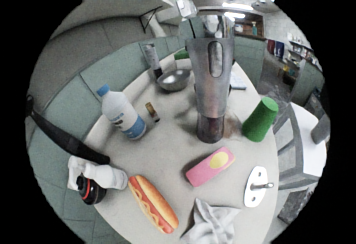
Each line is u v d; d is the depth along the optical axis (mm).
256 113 156
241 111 256
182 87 388
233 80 356
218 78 98
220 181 155
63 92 123
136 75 449
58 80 92
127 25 257
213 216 93
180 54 471
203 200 137
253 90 306
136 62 421
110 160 248
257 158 156
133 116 236
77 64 143
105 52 234
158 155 232
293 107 202
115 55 286
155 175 197
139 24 320
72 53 102
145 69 508
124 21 226
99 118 277
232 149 194
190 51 88
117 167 227
